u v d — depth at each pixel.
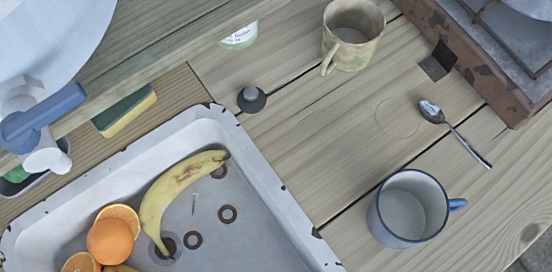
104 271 0.627
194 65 0.647
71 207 0.582
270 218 0.684
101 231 0.608
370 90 0.632
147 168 0.634
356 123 0.613
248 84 0.635
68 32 0.269
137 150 0.595
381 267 0.540
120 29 0.325
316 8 0.686
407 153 0.596
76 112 0.301
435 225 0.510
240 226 0.680
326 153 0.596
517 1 0.524
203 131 0.649
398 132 0.608
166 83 0.636
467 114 0.619
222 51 0.656
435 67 0.645
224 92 0.630
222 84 0.635
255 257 0.662
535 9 0.518
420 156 0.595
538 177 0.583
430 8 0.597
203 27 0.325
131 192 0.665
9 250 0.540
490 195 0.574
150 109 0.620
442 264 0.540
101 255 0.606
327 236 0.555
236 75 0.641
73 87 0.236
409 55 0.655
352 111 0.620
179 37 0.322
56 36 0.261
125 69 0.312
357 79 0.639
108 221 0.625
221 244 0.669
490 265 0.539
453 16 0.583
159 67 0.320
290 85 0.635
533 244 1.404
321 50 0.642
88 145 0.599
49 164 0.258
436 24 0.603
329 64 0.623
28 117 0.229
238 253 0.664
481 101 0.627
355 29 0.666
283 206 0.567
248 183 0.702
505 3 0.547
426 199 0.545
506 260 0.541
